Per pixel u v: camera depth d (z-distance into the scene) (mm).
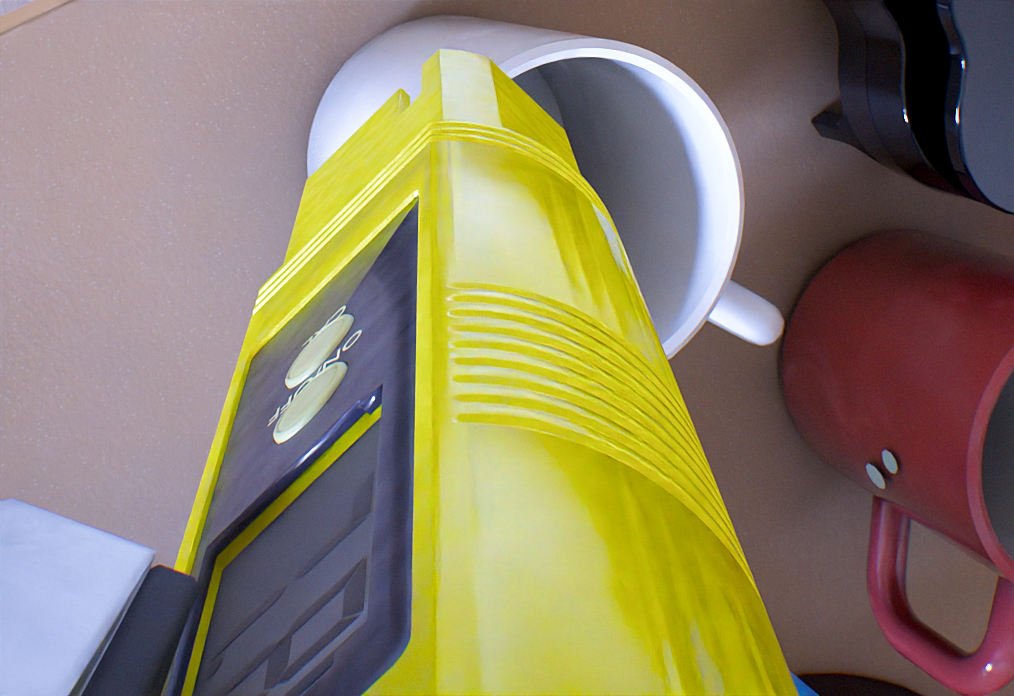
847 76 474
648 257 419
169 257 446
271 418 106
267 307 135
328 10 454
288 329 124
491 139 137
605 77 423
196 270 448
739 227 392
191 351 449
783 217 503
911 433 440
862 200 511
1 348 434
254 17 448
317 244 140
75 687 54
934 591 529
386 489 78
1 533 63
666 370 105
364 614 74
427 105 160
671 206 416
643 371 98
